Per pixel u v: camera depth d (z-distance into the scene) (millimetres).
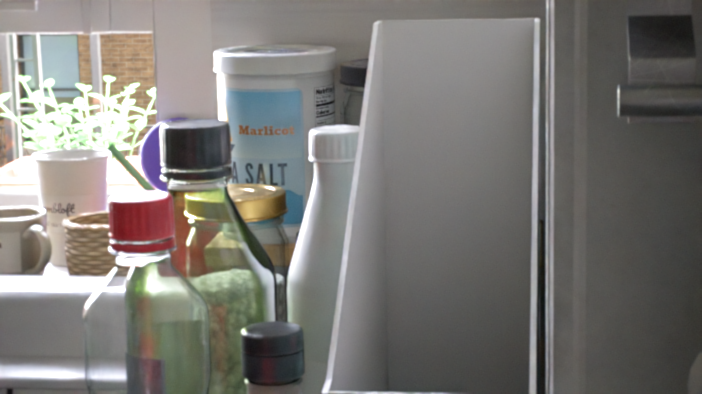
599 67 556
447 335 883
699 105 492
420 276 879
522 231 867
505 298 875
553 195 572
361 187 763
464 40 852
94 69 2535
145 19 1385
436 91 859
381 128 853
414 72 858
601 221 566
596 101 558
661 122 504
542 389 1213
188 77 1380
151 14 1374
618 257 568
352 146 900
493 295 876
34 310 1179
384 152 869
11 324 1183
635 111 496
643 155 560
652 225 564
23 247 1260
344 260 710
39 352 1184
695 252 564
